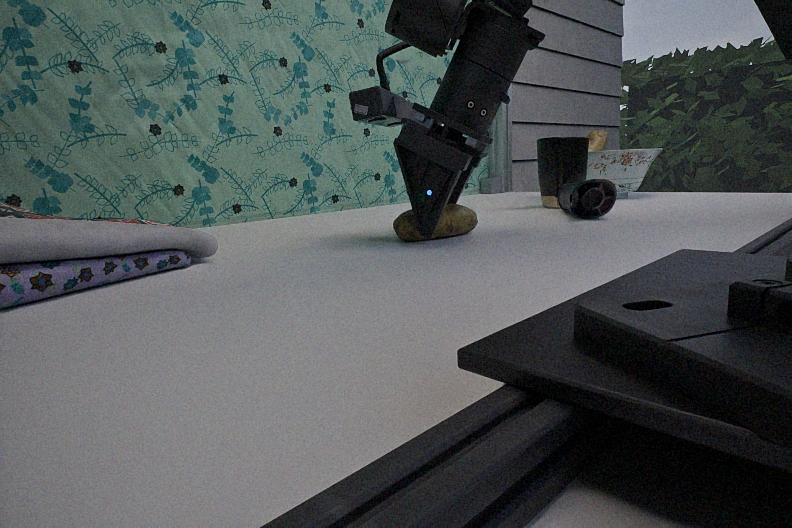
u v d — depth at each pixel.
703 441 0.098
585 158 0.755
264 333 0.246
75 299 0.335
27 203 0.595
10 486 0.132
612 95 1.975
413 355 0.209
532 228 0.568
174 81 0.697
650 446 0.136
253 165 0.791
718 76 4.676
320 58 0.858
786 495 0.114
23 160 0.588
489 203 0.923
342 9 0.879
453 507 0.088
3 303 0.309
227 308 0.294
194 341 0.239
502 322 0.245
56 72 0.602
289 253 0.477
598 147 0.875
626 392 0.110
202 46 0.718
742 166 4.553
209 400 0.176
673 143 4.865
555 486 0.115
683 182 4.963
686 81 4.923
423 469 0.100
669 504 0.113
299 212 0.859
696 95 4.915
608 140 1.999
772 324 0.115
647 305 0.143
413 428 0.151
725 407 0.098
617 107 2.030
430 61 1.044
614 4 1.927
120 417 0.167
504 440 0.105
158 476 0.133
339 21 0.877
